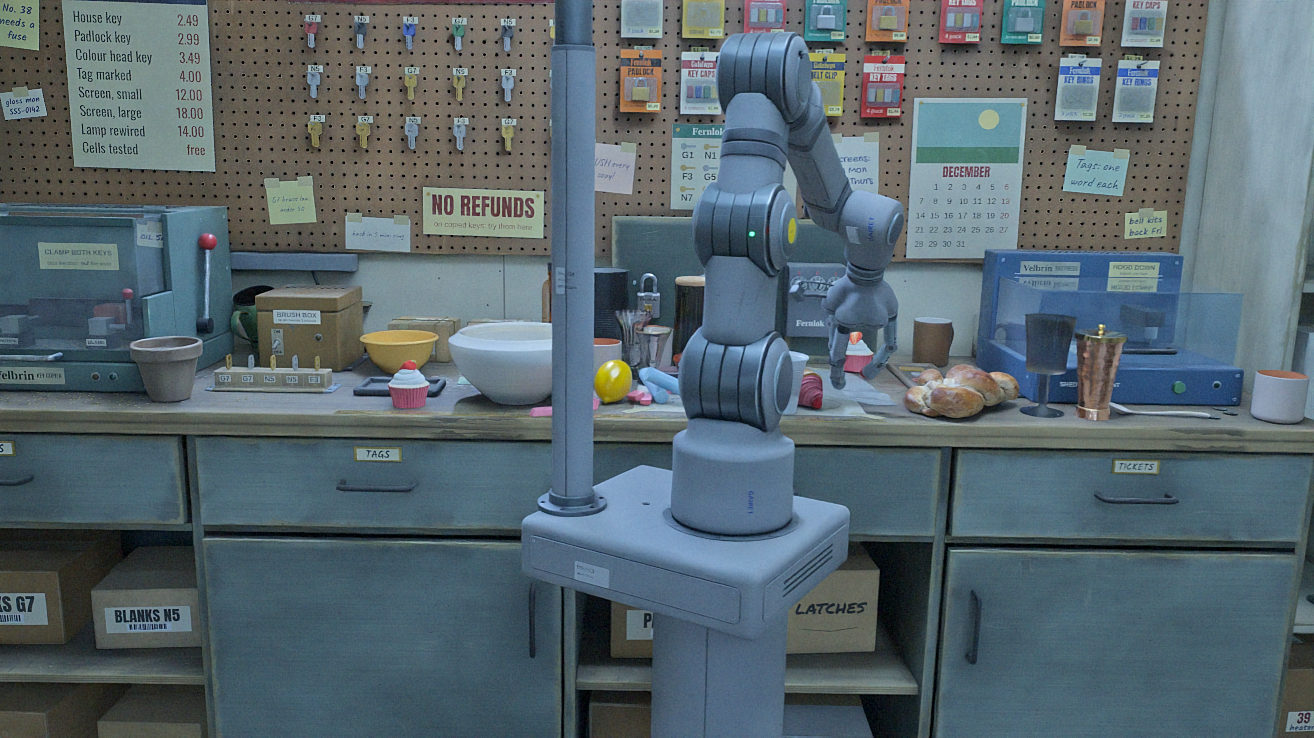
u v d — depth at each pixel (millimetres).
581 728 2074
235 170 2217
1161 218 2245
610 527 1251
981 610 1755
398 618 1791
